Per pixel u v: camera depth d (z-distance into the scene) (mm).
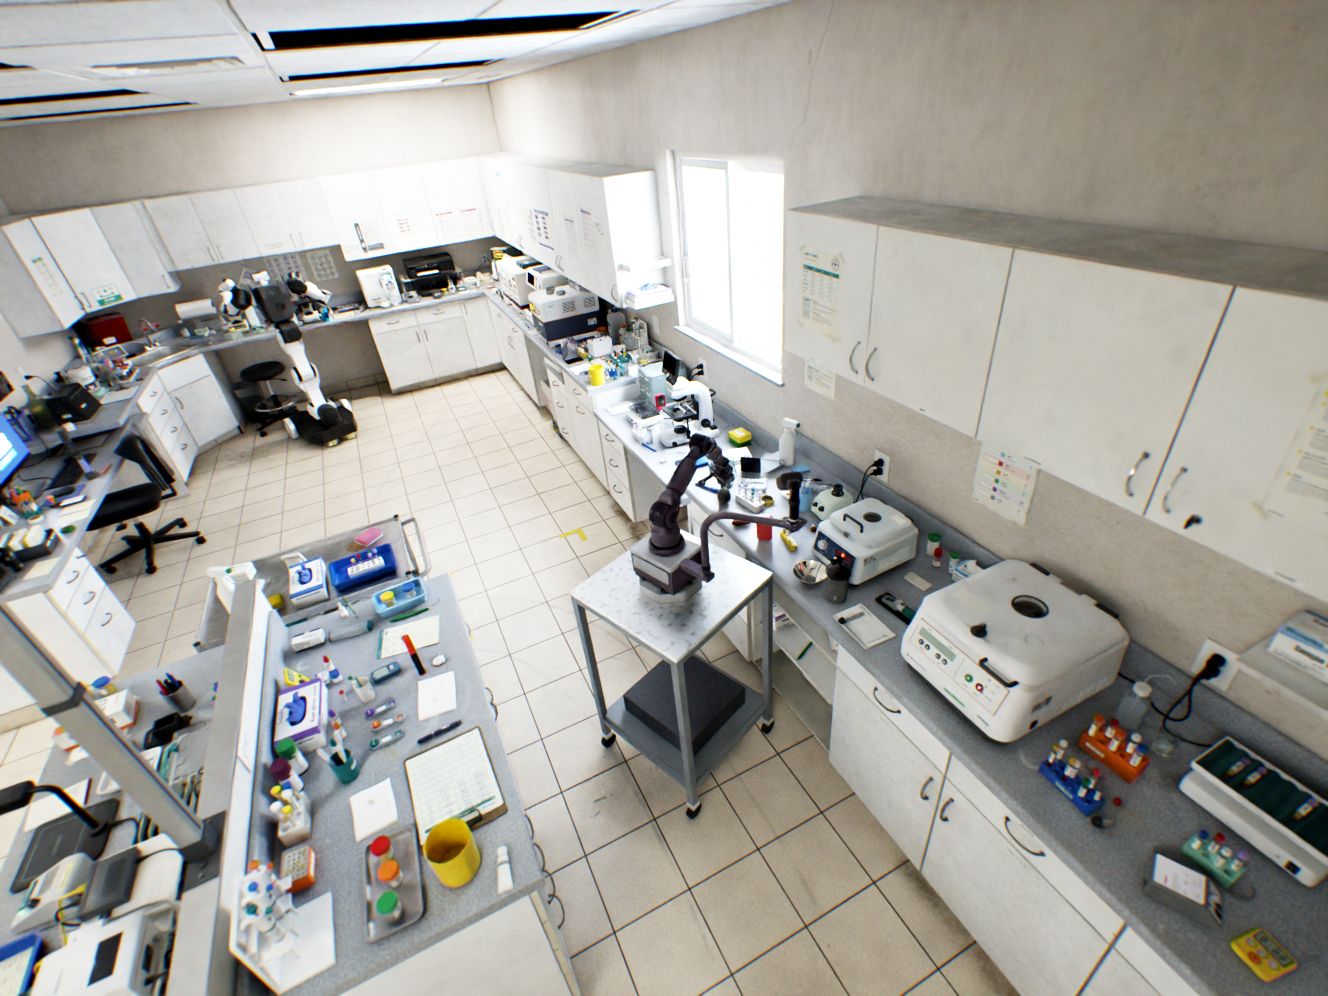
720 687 2667
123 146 5286
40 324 4693
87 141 5179
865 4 1997
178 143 5426
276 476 5362
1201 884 1337
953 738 1737
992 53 1686
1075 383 1427
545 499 4660
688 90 3055
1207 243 1347
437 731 1896
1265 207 1286
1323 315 1018
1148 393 1294
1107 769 1624
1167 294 1207
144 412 4822
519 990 1721
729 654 3236
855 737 2294
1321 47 1148
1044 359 1476
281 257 6119
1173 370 1239
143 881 1492
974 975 2010
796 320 2304
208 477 5462
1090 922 1516
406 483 5055
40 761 3055
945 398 1783
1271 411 1118
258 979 1352
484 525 4442
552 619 3571
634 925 2219
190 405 5642
